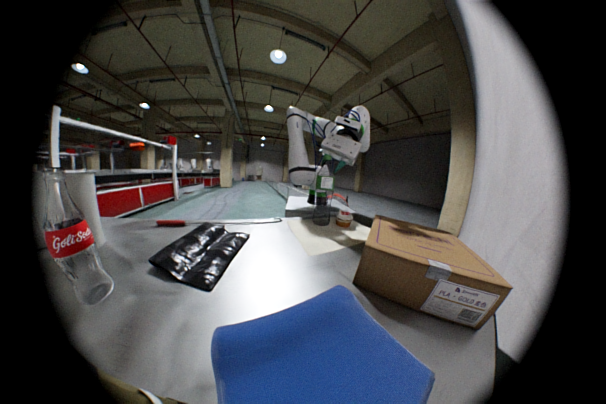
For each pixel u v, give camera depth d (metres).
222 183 7.388
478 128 0.709
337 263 0.214
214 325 0.080
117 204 1.076
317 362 0.060
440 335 0.054
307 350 0.070
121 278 0.066
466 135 1.154
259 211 3.139
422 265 0.097
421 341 0.058
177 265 0.126
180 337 0.054
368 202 6.176
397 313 0.100
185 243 0.172
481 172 0.543
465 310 0.051
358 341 0.075
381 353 0.059
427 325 0.072
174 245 0.156
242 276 0.160
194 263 0.152
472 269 0.063
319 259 0.225
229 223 0.334
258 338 0.072
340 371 0.051
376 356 0.058
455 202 1.507
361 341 0.074
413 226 0.216
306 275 0.181
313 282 0.166
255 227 0.343
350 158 0.372
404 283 0.111
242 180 15.802
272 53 2.126
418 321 0.081
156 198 2.289
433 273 0.087
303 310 0.107
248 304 0.117
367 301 0.127
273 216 2.862
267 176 18.043
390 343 0.066
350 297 0.124
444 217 1.722
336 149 0.383
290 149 0.631
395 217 3.486
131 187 1.428
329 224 0.419
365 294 0.139
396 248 0.134
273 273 0.178
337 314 0.103
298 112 0.631
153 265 0.114
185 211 2.381
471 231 0.521
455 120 1.287
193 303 0.094
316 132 0.721
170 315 0.068
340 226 0.401
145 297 0.069
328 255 0.240
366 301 0.127
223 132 6.665
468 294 0.054
